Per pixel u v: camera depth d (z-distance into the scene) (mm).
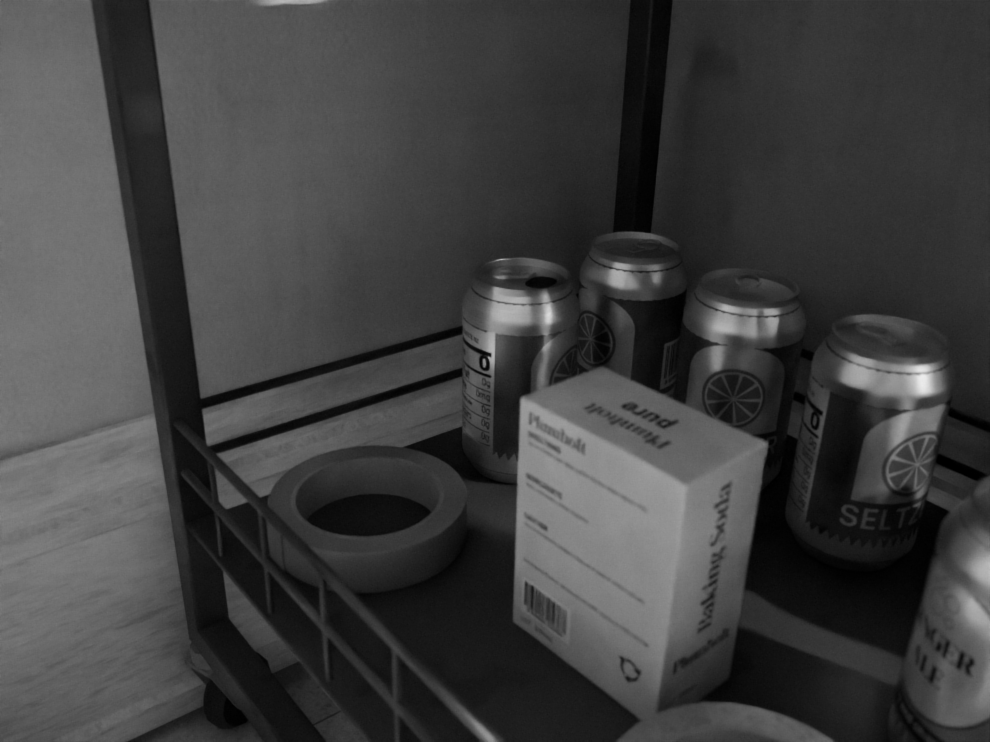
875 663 432
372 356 576
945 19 520
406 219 617
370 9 550
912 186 559
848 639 446
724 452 361
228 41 506
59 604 543
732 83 640
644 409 391
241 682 518
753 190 649
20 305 488
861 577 488
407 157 601
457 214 642
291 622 450
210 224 536
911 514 473
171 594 588
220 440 576
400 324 645
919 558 503
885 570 494
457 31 591
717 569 376
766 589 478
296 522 482
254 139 534
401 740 372
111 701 589
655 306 566
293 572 479
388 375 639
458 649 435
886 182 571
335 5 536
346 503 541
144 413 552
